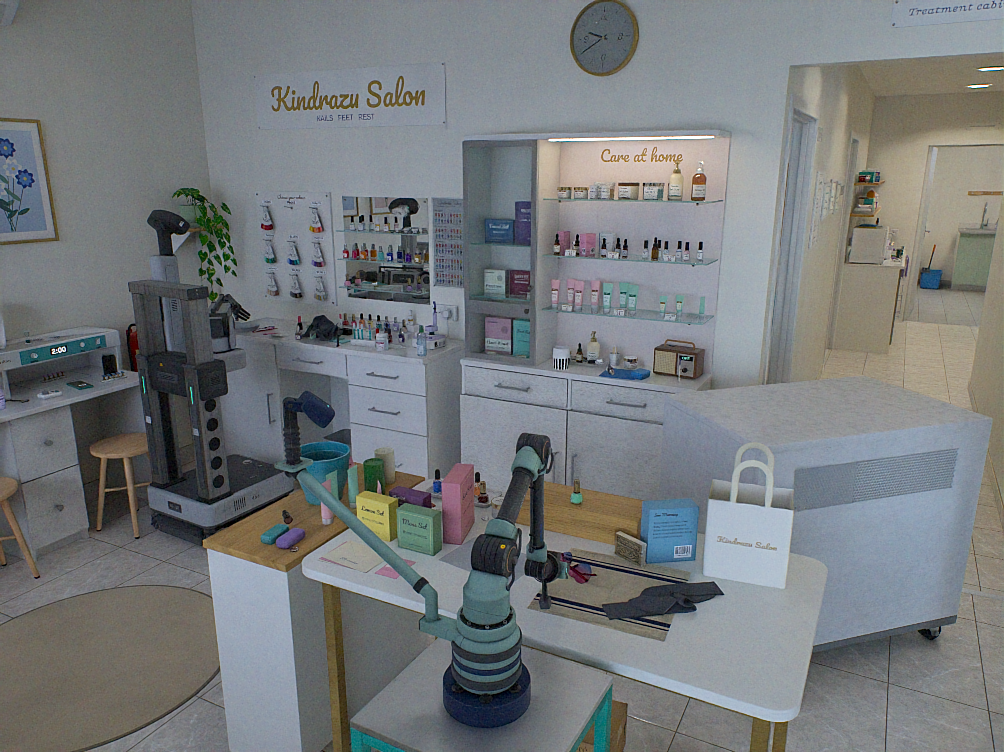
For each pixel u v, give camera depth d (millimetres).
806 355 5438
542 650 1817
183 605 3219
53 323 4002
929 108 8626
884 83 7512
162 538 3811
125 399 4127
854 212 7524
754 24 3156
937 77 7047
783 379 4564
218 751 2422
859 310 7670
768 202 3294
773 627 1786
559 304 3853
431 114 3935
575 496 2216
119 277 4304
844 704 2639
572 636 1748
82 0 3931
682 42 3300
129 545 3741
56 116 3884
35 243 3868
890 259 7956
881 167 8978
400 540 2148
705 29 3246
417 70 3911
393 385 3908
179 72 4485
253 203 4650
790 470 2495
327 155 4310
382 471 2501
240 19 4361
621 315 3486
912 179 8864
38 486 3538
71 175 3989
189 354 3432
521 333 3854
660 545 2059
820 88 4157
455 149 3928
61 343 3771
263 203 4589
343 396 4667
